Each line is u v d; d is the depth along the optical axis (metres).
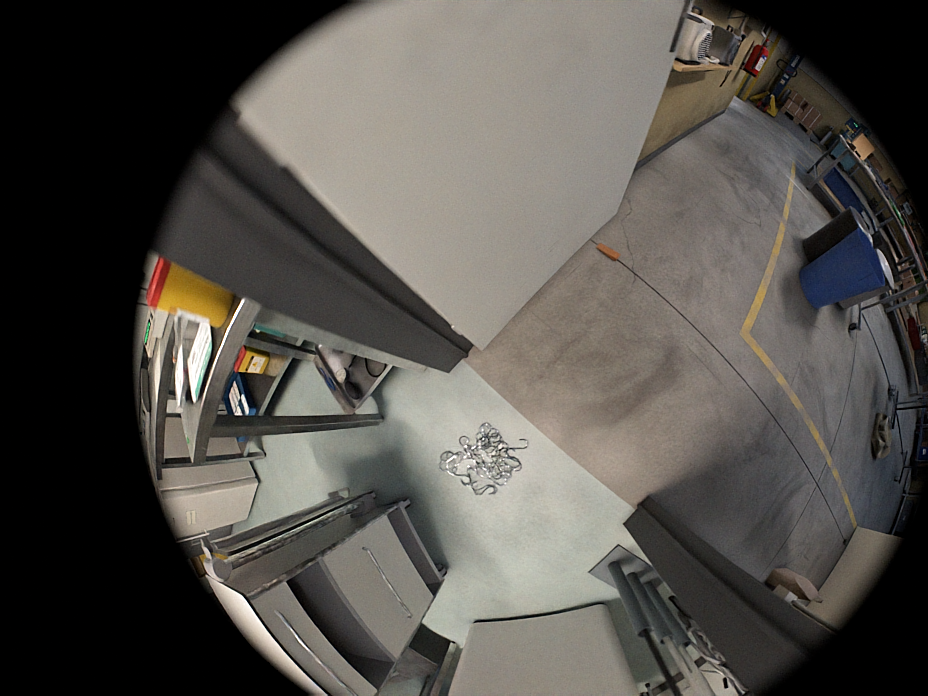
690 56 0.348
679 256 1.154
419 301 0.552
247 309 0.218
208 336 0.186
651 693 0.565
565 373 1.051
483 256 0.562
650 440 1.002
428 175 0.279
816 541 0.828
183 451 0.387
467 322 0.749
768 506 0.921
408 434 1.003
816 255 1.103
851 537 0.765
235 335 0.213
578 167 0.565
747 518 0.916
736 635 0.202
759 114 1.716
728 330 1.088
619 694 0.300
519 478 0.977
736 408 1.021
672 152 1.320
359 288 0.359
